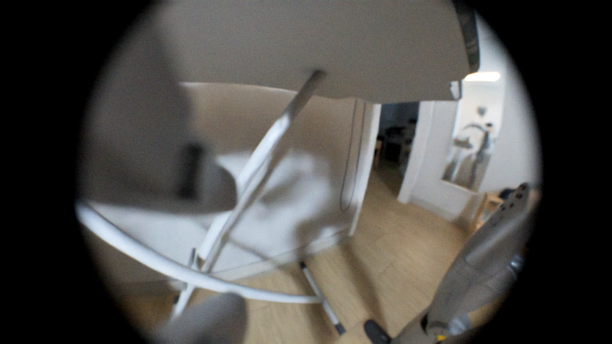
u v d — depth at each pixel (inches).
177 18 2.31
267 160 17.22
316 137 19.63
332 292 20.16
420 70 5.59
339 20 3.45
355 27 3.70
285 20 3.58
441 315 5.53
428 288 18.10
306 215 24.20
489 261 3.66
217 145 13.63
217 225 8.23
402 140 145.27
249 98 13.58
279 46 5.36
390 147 160.26
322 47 5.38
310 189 22.51
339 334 13.00
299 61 6.95
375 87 9.91
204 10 2.42
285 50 5.75
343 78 9.07
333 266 25.69
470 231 26.96
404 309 15.52
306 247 27.06
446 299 5.57
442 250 26.62
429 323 6.12
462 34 2.22
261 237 20.94
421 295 17.16
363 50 5.17
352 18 3.25
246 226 18.89
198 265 8.27
